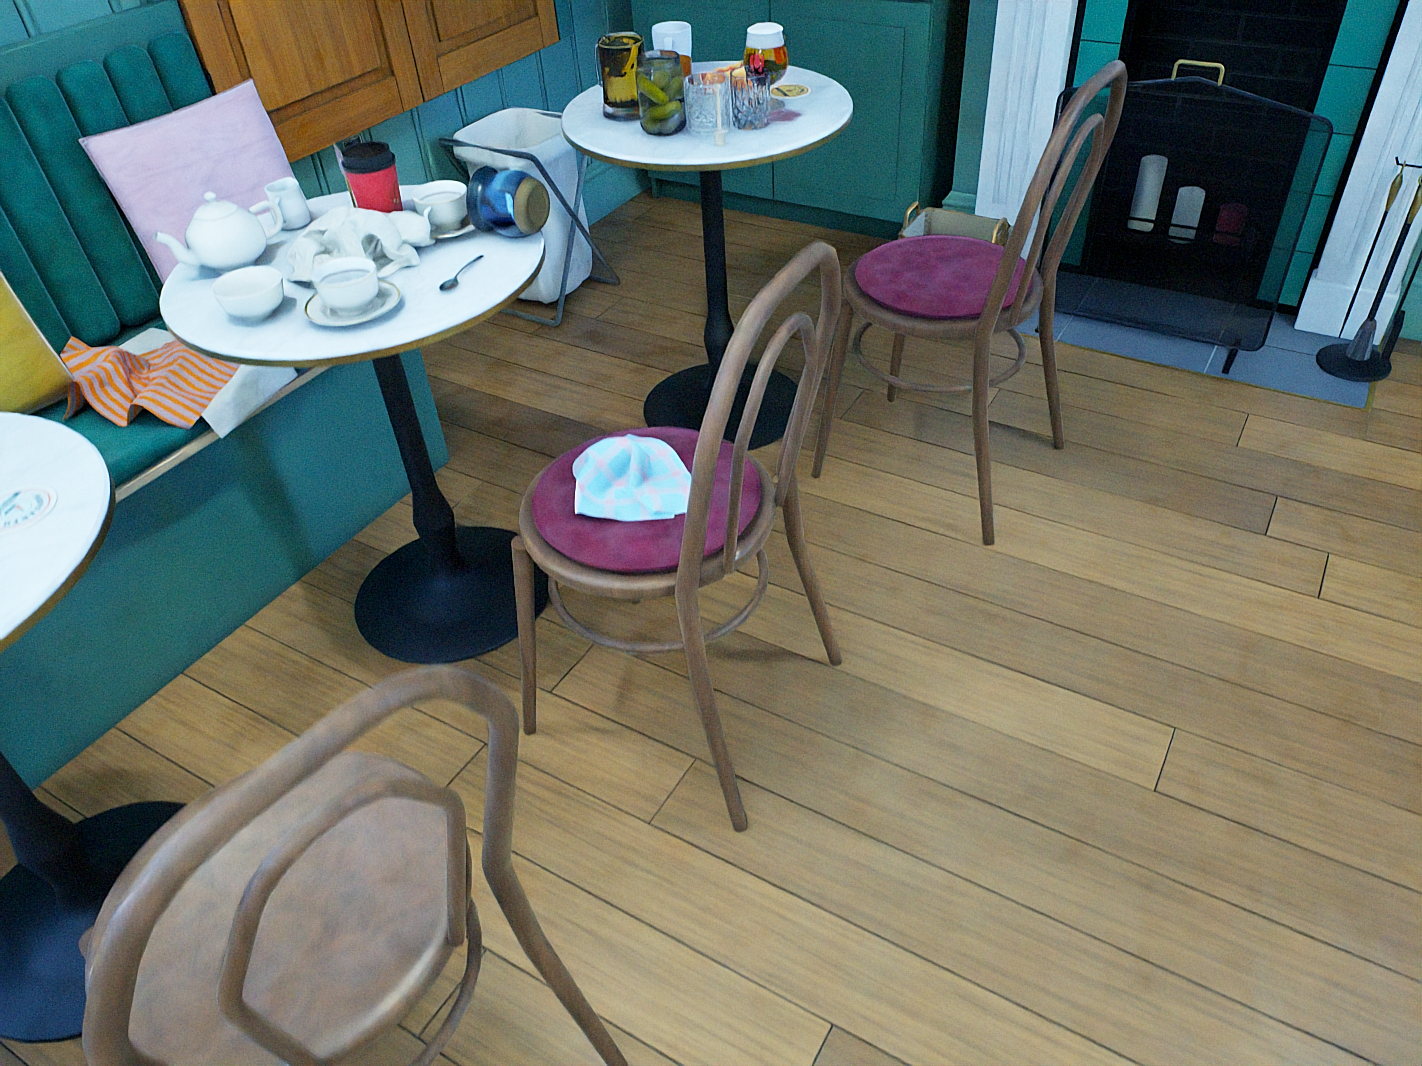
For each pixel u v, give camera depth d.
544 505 1.600
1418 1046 1.392
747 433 1.302
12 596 1.099
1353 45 2.419
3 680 1.724
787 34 3.041
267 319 1.541
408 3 2.592
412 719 1.911
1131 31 2.650
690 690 1.930
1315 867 1.597
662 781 1.780
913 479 2.376
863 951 1.531
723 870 1.644
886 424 2.547
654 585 1.484
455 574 2.092
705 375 2.698
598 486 1.596
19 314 1.823
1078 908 1.566
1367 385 2.570
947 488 2.345
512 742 0.965
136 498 1.834
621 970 1.528
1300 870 1.594
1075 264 2.768
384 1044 1.463
